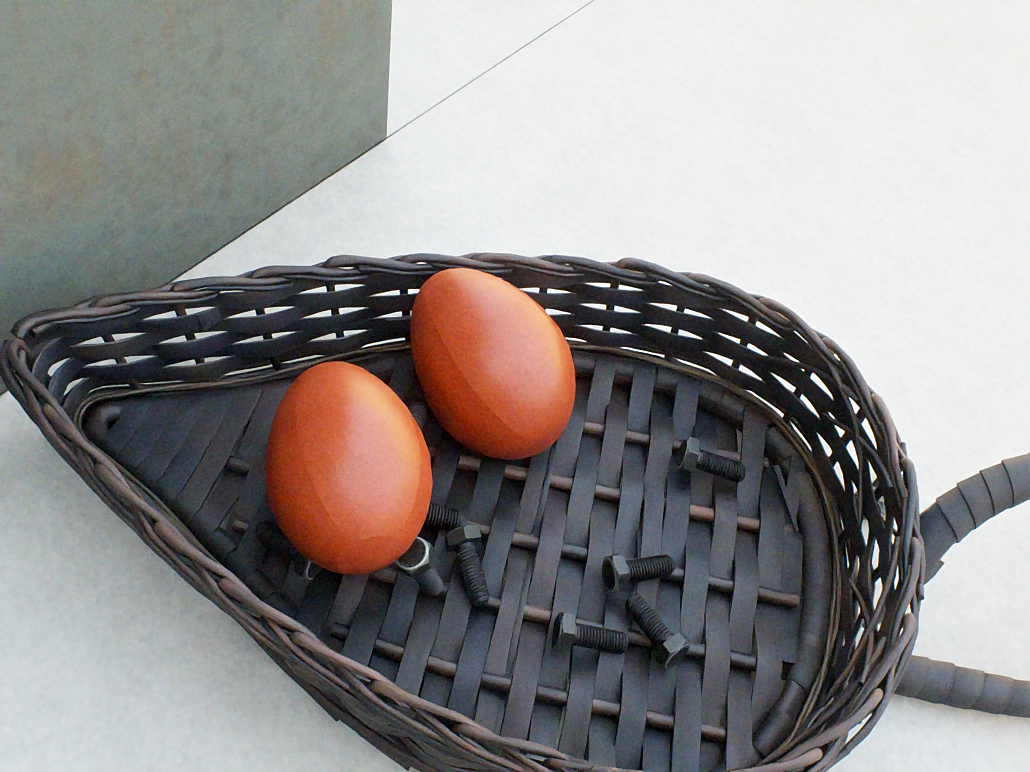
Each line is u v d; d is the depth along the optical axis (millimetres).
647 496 483
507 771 372
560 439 497
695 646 450
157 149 475
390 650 436
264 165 534
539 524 477
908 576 413
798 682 444
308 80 523
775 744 429
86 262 481
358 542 401
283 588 449
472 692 430
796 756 376
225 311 469
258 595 440
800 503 491
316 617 436
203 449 472
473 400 446
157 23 436
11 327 469
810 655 450
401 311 501
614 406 511
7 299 459
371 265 473
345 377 423
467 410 448
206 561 390
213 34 461
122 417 475
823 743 377
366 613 442
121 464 464
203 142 494
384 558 410
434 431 495
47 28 399
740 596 463
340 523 398
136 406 478
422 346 458
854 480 475
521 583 457
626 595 462
